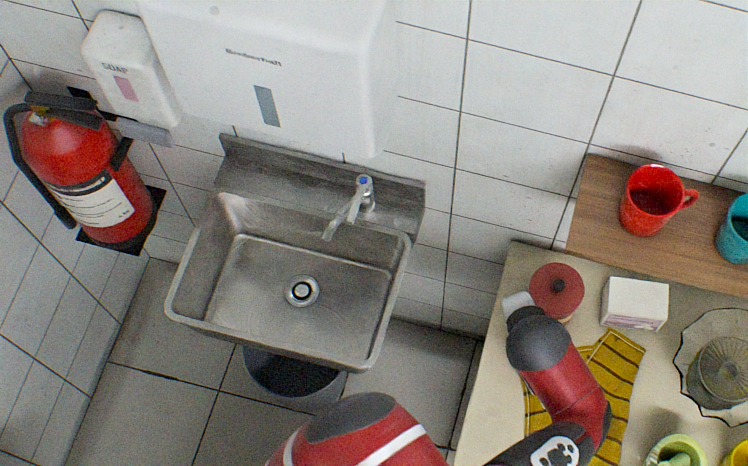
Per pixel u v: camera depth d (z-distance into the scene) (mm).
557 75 1299
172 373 2411
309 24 1110
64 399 2201
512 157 1547
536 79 1320
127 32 1374
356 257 1834
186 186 1994
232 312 1782
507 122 1447
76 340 2191
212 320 1771
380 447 1003
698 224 1440
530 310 1491
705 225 1441
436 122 1497
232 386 2415
